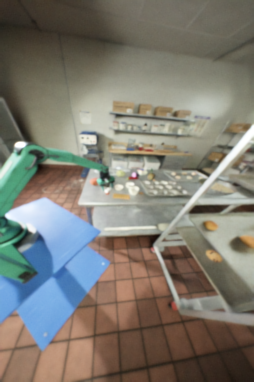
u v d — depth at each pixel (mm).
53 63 1846
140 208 1583
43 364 632
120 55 1848
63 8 1277
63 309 813
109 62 1892
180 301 810
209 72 2087
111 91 2155
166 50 1830
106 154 3064
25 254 466
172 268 1114
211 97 2362
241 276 424
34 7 1293
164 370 642
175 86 2186
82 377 608
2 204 352
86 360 652
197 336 756
